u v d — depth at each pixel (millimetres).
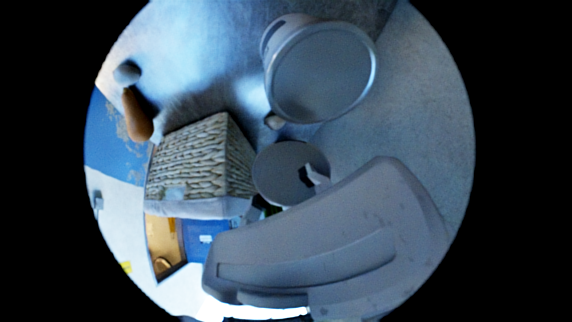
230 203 148
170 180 161
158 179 165
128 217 437
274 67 64
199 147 190
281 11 84
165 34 62
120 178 462
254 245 70
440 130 62
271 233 70
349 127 248
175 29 64
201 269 1260
